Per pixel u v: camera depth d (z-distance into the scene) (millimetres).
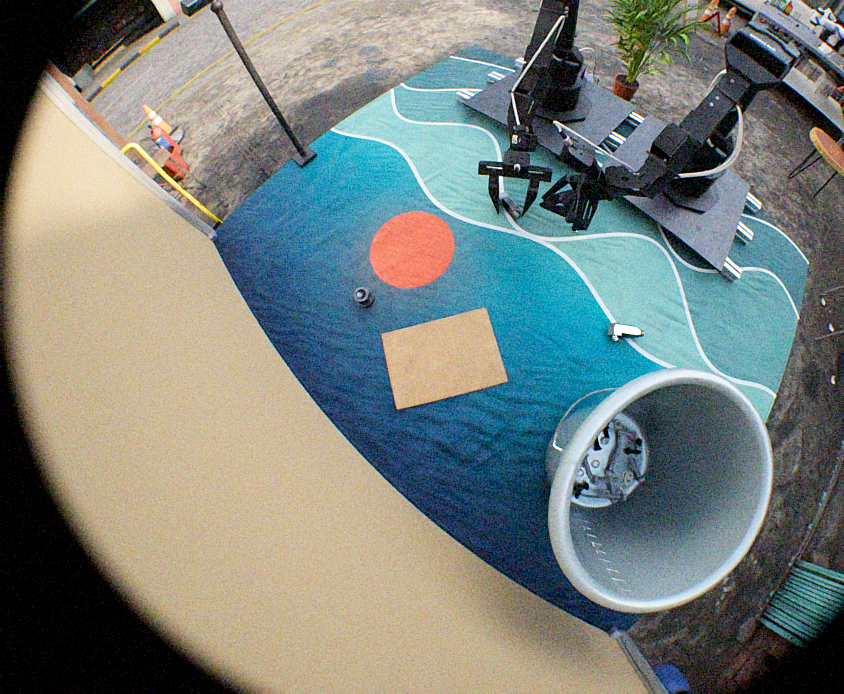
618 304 594
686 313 585
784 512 952
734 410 278
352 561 224
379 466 474
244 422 287
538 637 251
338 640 120
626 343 563
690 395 322
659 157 426
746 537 204
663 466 424
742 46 293
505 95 796
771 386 513
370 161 743
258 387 380
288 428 363
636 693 161
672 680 533
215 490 169
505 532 430
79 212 187
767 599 728
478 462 482
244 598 103
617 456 465
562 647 244
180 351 267
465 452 488
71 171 188
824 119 2459
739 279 617
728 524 239
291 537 195
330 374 537
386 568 248
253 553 146
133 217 323
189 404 222
